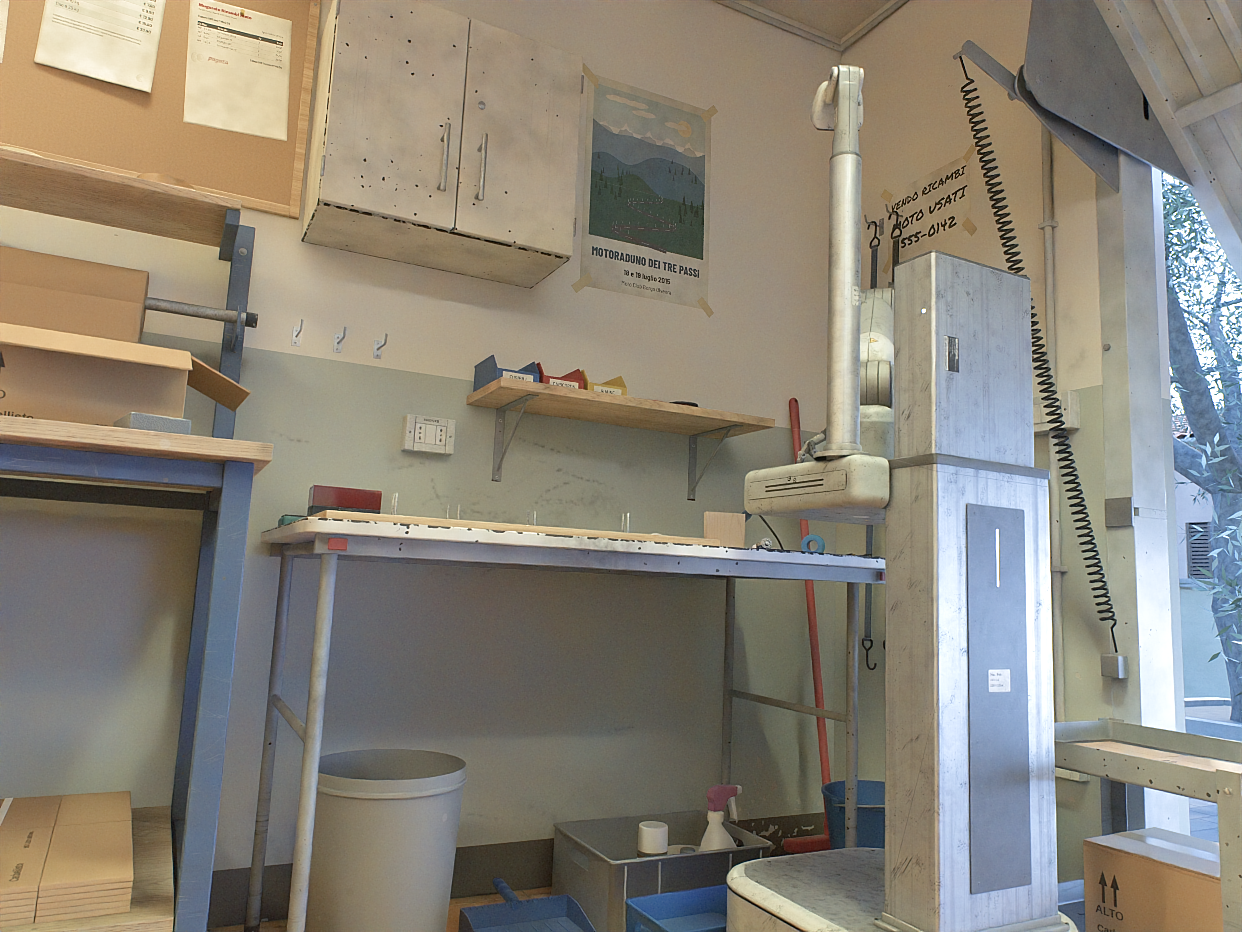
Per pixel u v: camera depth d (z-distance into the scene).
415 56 1.894
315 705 1.332
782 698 2.476
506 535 1.421
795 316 2.641
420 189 1.868
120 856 1.283
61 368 1.318
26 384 1.294
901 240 2.503
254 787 1.841
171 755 1.778
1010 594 1.329
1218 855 1.448
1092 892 1.489
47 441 1.164
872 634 2.450
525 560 1.462
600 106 2.400
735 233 2.570
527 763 2.117
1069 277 2.014
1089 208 1.986
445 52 1.927
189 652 1.757
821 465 1.406
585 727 2.195
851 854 1.634
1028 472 1.377
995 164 2.236
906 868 1.258
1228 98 1.865
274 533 1.641
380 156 1.835
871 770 2.401
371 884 1.458
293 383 1.960
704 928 1.576
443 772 1.711
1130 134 1.929
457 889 2.011
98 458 1.207
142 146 1.859
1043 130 2.090
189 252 1.890
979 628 1.291
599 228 2.359
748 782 2.397
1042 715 1.338
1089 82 1.879
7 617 1.677
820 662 2.382
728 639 2.262
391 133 1.851
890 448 1.533
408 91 1.878
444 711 2.039
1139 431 1.863
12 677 1.671
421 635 2.033
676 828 2.177
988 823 1.260
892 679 1.318
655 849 1.874
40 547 1.713
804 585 2.553
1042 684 1.345
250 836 1.828
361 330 2.042
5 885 1.149
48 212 1.747
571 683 2.190
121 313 1.620
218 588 1.252
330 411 1.991
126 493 1.742
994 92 2.263
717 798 1.985
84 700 1.720
